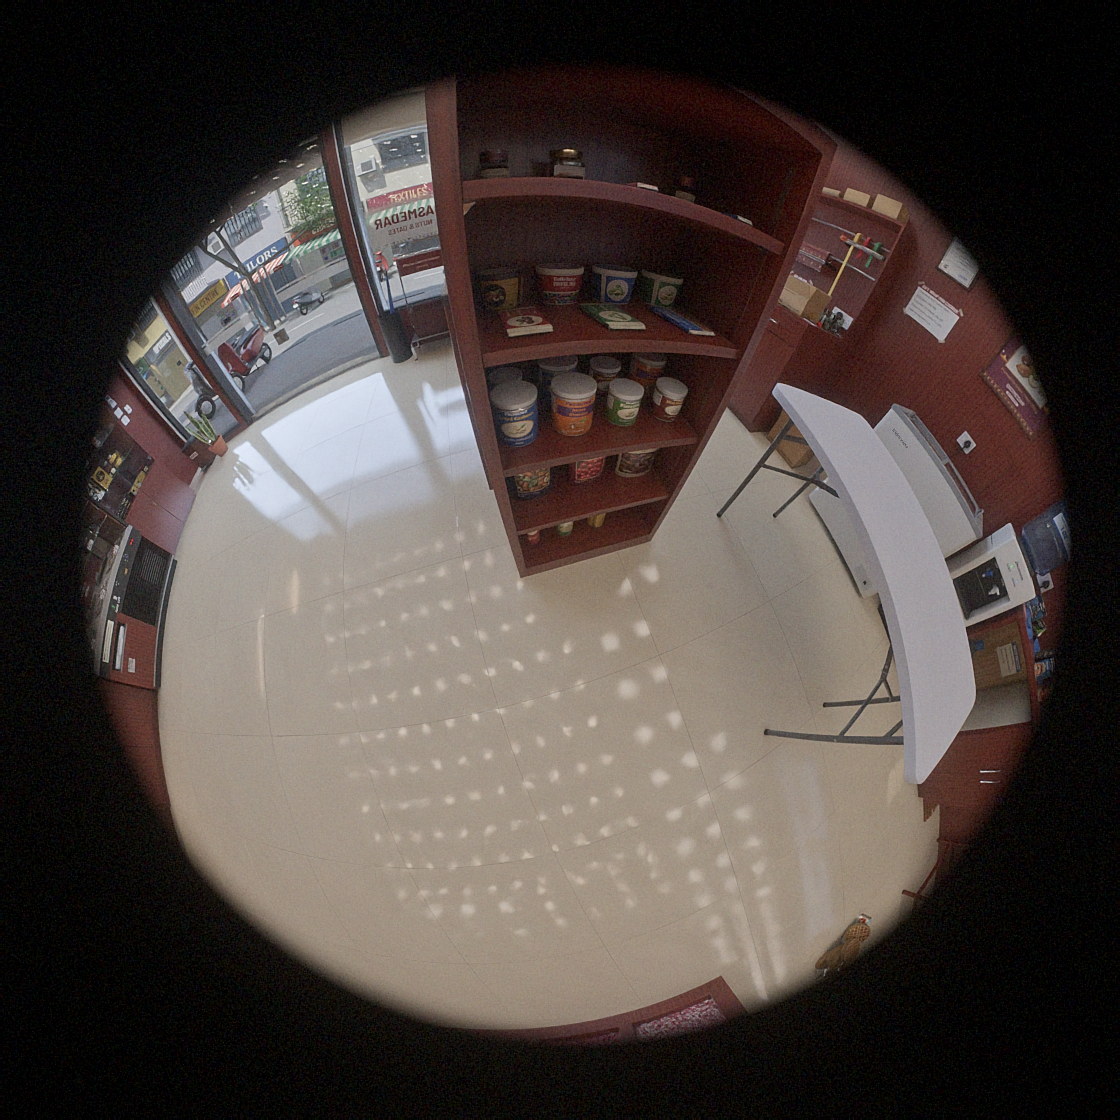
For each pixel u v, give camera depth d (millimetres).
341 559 1089
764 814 699
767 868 559
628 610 1084
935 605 363
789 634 1059
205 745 478
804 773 766
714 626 1069
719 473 1439
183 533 1022
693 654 1017
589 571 1145
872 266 510
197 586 877
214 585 912
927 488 629
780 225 189
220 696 654
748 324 385
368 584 1051
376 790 685
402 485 1284
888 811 545
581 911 519
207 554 989
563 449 619
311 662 867
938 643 316
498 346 353
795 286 807
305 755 677
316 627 937
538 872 609
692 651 1022
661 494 915
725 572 1177
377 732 796
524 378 714
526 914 499
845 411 698
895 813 520
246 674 759
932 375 560
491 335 374
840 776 728
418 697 881
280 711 734
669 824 715
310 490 1255
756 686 959
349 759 721
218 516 1130
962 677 265
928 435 694
